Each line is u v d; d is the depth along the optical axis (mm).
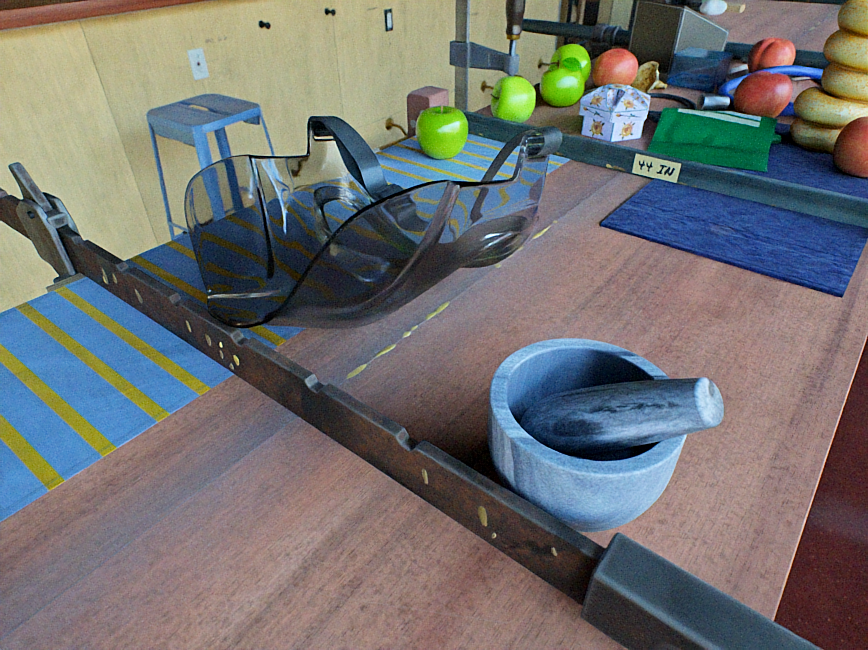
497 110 992
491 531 364
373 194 619
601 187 808
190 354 528
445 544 374
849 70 820
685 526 383
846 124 842
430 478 380
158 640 330
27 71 2038
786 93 950
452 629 332
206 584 355
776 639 274
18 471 425
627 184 816
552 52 4770
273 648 325
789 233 687
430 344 537
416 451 374
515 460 340
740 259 642
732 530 381
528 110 988
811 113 856
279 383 456
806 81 1205
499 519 351
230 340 474
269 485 413
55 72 2103
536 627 333
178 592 352
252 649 325
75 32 2106
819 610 1414
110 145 2337
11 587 356
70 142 2222
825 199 707
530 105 985
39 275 2310
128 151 2400
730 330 549
